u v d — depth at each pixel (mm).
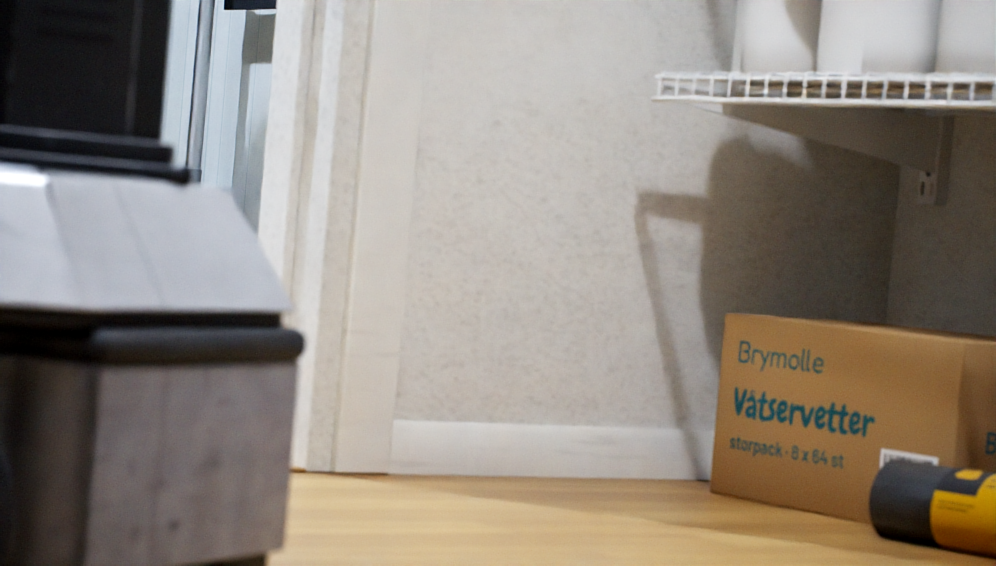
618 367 2614
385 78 2415
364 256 2416
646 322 2630
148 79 1385
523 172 2528
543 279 2552
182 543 1327
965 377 2319
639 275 2620
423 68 2438
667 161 2630
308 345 2417
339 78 2399
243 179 3944
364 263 2417
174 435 1310
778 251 2724
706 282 2671
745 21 2490
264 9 3839
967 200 2733
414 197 2458
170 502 1312
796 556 2097
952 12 2272
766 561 2047
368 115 2407
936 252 2764
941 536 2230
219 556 1361
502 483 2468
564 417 2580
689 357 2666
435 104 2463
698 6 2638
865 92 2449
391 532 2020
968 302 2724
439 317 2484
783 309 2735
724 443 2544
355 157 2415
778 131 2712
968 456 2329
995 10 2243
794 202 2732
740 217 2691
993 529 2189
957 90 2352
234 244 1396
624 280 2610
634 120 2602
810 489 2451
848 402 2417
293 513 2088
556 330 2566
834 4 2375
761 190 2705
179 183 1373
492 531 2083
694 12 2635
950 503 2217
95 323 1255
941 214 2762
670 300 2646
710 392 2686
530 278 2543
